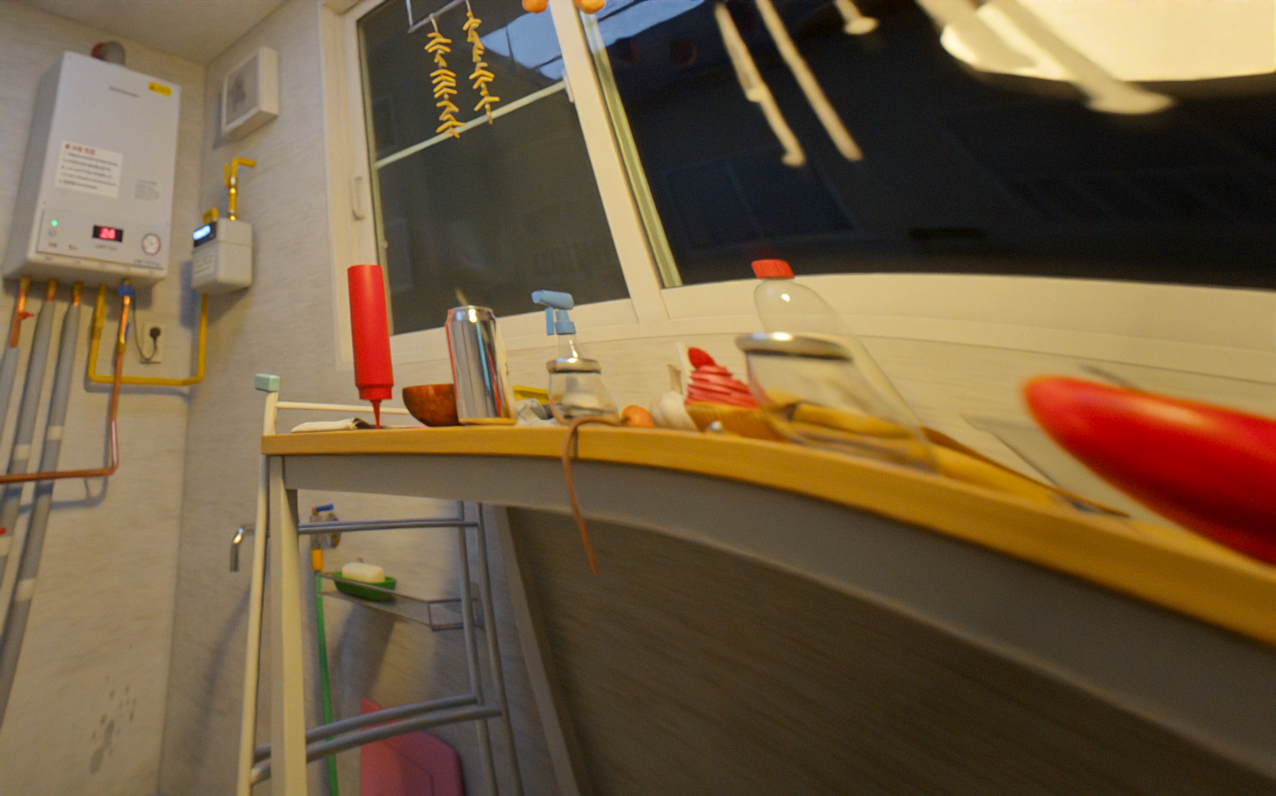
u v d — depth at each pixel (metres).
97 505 1.947
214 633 1.812
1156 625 0.479
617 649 1.101
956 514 0.496
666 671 1.061
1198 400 0.858
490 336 0.791
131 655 1.888
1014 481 0.649
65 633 1.821
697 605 1.040
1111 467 0.475
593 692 1.121
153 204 2.149
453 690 1.280
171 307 2.303
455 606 1.296
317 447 0.910
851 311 1.023
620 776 1.098
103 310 2.065
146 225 2.105
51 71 2.250
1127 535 0.471
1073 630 0.489
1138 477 0.470
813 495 0.530
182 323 2.305
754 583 1.003
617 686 1.100
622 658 1.097
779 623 0.988
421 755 1.293
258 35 2.528
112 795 1.812
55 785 1.759
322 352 1.748
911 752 0.933
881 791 0.947
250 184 2.271
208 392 2.128
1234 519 0.459
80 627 1.841
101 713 1.827
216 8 2.477
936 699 0.921
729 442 0.561
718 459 0.564
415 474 0.791
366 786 1.355
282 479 0.966
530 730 1.182
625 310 1.264
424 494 0.776
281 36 2.382
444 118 1.457
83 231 1.968
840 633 0.958
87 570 1.884
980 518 0.492
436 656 1.312
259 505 0.994
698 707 1.039
